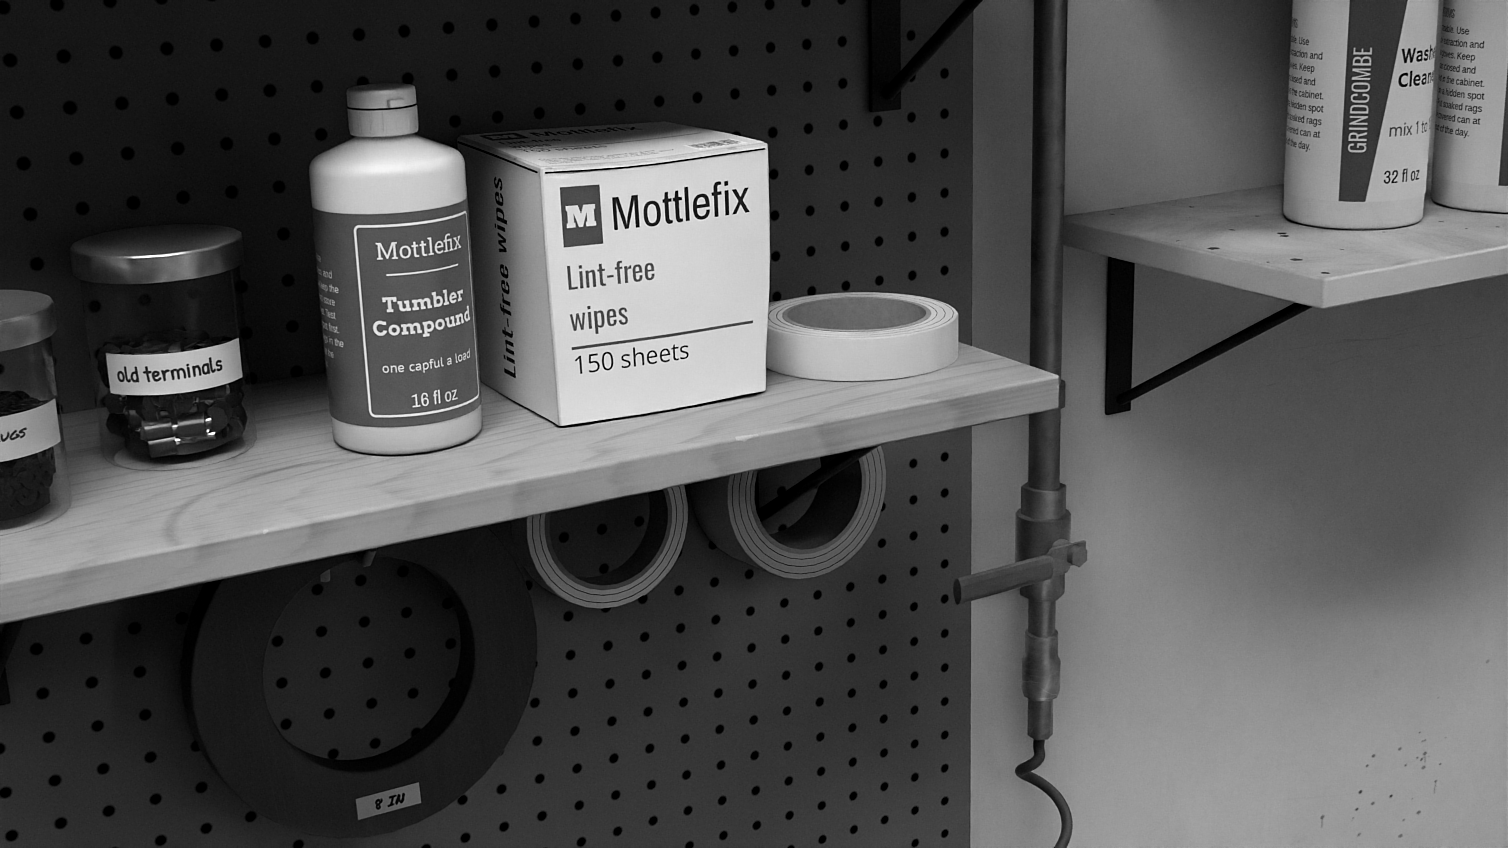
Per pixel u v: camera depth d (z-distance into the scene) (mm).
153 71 997
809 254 1221
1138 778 1521
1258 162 1437
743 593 1255
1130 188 1381
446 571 1068
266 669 1102
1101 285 1388
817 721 1309
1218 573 1514
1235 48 1401
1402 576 1624
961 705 1370
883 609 1316
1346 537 1579
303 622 1107
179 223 1021
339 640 1120
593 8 1110
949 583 1339
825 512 1222
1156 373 1434
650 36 1132
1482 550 1669
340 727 1133
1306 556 1560
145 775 1080
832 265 1232
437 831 1181
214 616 1007
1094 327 1394
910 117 1236
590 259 942
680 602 1232
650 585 1153
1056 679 1374
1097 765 1495
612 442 935
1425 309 1564
